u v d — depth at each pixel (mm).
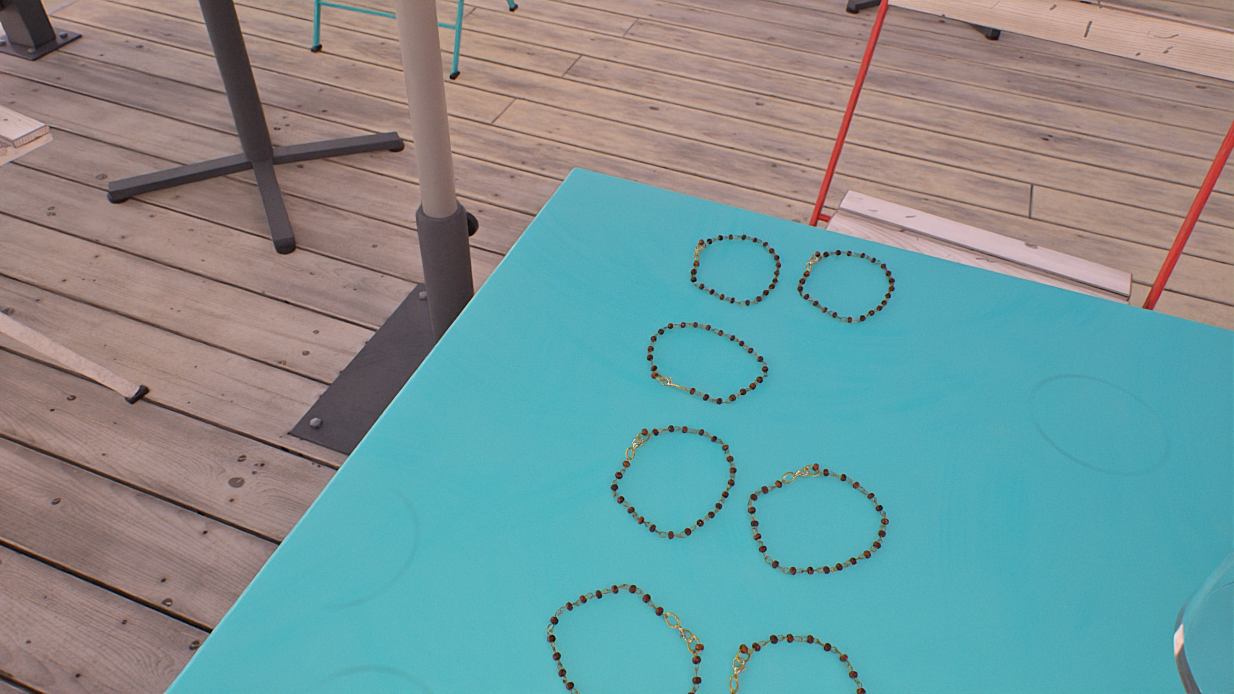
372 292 1645
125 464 1338
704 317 531
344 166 1945
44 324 1547
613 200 616
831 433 469
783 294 550
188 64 2246
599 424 466
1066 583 409
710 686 366
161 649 1131
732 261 572
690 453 455
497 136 2061
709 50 2430
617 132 2096
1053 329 537
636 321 526
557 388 484
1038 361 516
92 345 1515
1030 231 1873
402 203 1854
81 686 1093
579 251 573
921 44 2512
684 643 379
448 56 2341
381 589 392
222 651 368
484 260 1728
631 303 538
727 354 509
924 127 2173
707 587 399
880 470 452
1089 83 2379
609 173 1968
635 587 394
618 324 524
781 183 1967
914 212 1110
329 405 1428
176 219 1780
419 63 1048
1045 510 438
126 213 1787
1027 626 392
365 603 386
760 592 398
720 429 467
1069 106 2280
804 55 2431
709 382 492
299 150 1906
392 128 2067
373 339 1543
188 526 1263
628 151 2037
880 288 558
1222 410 493
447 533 414
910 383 498
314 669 364
